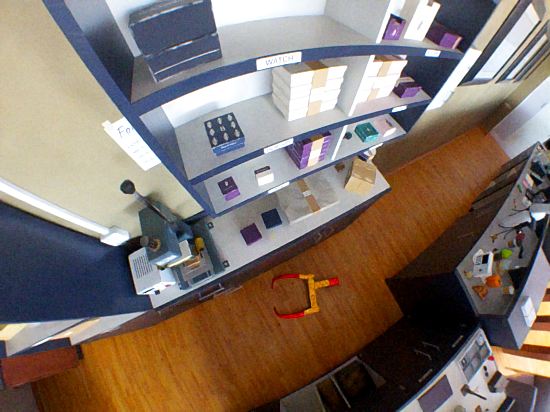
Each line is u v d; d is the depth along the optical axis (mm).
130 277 671
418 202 2018
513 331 548
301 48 229
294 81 331
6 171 189
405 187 2083
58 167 289
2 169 179
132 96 182
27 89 140
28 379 538
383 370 949
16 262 217
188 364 1327
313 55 243
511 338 553
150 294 744
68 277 366
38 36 100
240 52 218
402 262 1752
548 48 773
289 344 1456
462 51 352
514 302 615
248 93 447
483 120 2613
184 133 411
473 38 301
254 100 460
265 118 434
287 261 1720
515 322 564
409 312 1451
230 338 1447
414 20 265
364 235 1841
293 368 1378
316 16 310
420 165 2233
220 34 250
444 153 2375
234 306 1552
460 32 321
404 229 1884
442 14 328
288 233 886
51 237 349
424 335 1020
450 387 604
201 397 1222
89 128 284
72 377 1061
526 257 923
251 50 221
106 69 125
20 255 233
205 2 136
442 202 2044
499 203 1181
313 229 898
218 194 574
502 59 736
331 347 1454
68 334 554
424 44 312
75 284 382
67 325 359
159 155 268
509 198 1118
